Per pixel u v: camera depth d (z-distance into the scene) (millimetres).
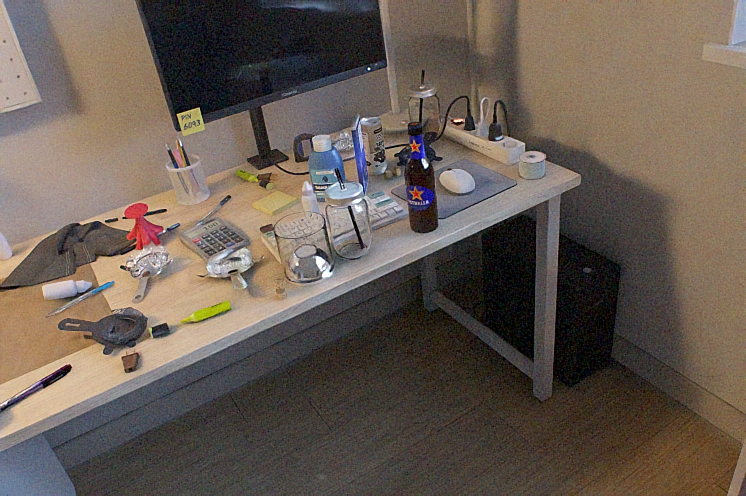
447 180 1410
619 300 1835
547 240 1523
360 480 1677
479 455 1699
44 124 1429
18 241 1502
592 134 1682
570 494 1563
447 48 1942
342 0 1426
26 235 1507
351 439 1800
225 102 1371
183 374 1915
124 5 1417
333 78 1486
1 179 1427
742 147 1327
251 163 1686
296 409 1924
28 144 1428
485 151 1559
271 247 1288
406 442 1767
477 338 2096
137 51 1473
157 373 1044
